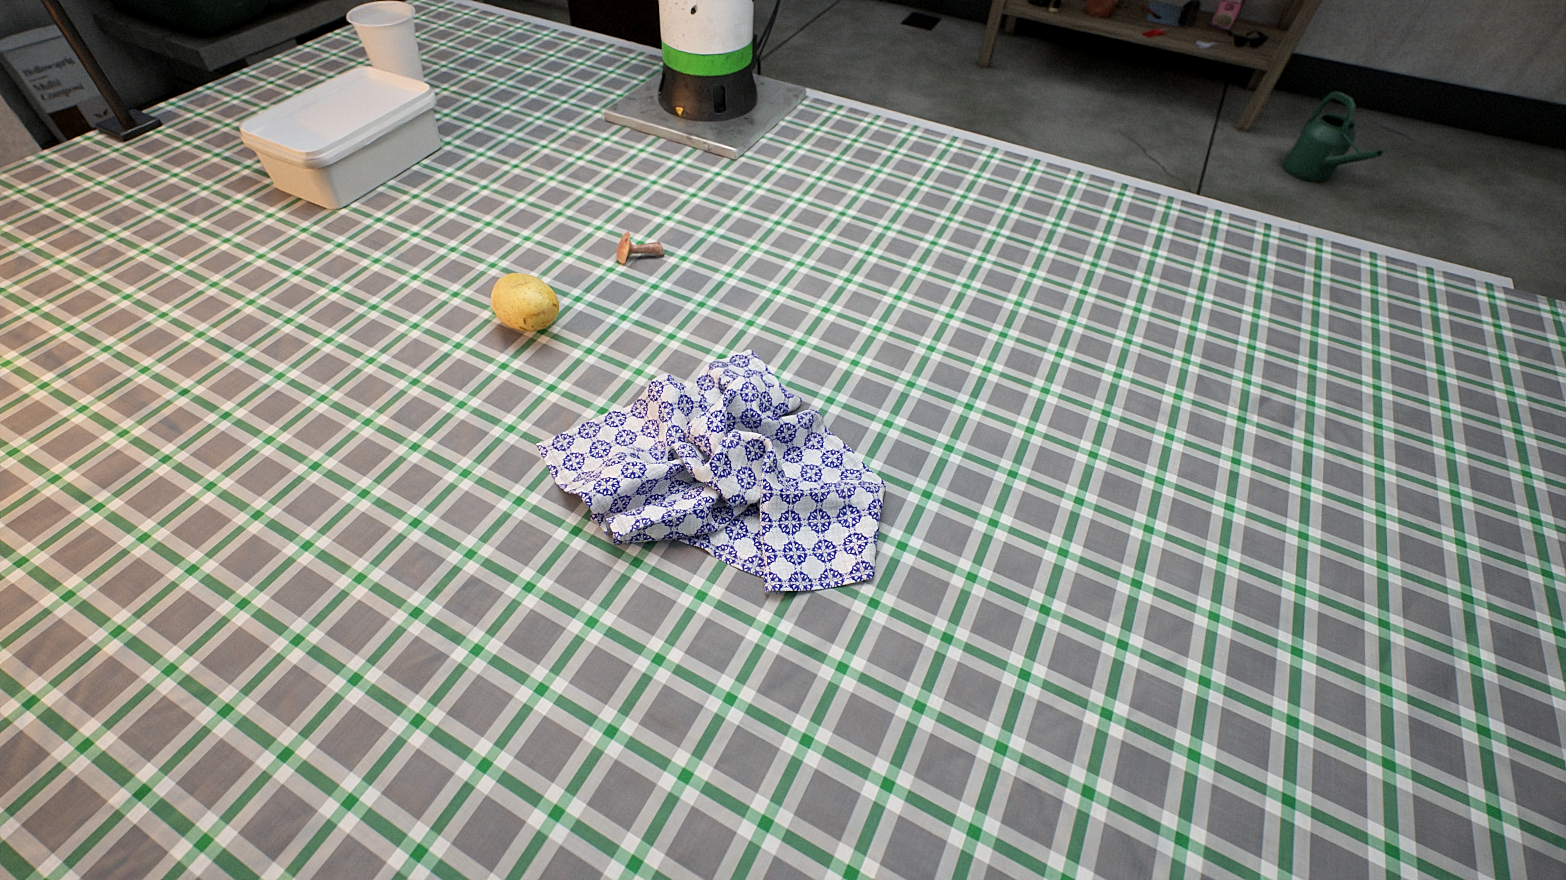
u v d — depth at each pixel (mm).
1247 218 1023
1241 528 681
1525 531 688
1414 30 3075
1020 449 736
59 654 572
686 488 679
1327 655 601
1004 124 3114
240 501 670
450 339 817
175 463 696
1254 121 3206
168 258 898
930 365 811
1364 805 527
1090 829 511
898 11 3908
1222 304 896
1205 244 979
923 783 529
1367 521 690
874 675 581
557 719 551
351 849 491
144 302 844
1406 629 618
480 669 575
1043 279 918
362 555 637
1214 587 640
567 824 505
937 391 785
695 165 1069
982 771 535
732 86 1099
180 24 2521
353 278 882
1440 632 617
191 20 2489
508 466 705
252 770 521
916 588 632
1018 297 893
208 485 680
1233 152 3020
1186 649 601
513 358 800
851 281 903
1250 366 825
